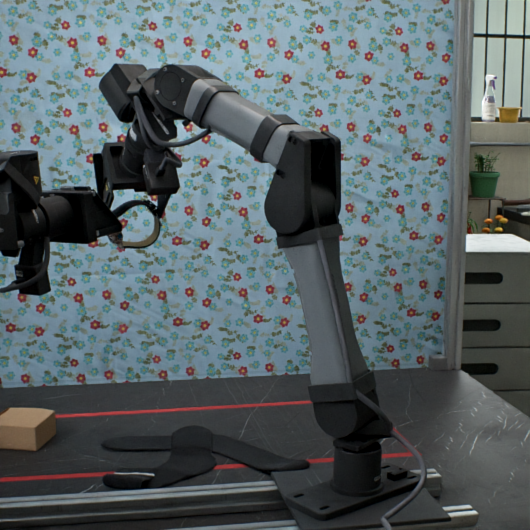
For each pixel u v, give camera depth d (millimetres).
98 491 1349
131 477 1353
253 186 1854
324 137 1234
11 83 1736
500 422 1648
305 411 1705
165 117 1322
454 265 1930
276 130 1220
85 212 1350
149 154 1360
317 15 1822
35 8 1722
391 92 1875
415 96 1886
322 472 1330
